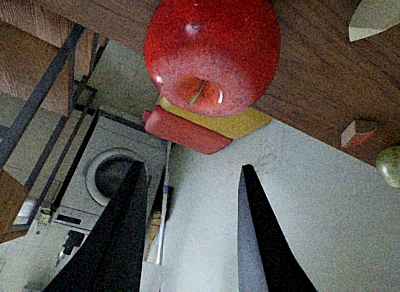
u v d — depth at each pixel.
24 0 0.784
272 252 0.050
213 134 0.961
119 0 0.192
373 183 0.445
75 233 1.655
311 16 0.169
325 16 0.167
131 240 0.063
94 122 2.034
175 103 0.164
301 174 0.616
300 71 0.216
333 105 0.247
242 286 0.068
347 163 0.509
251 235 0.058
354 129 0.255
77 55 0.978
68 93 0.827
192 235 1.078
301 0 0.161
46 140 1.707
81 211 1.617
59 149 1.724
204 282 0.844
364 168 0.471
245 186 0.065
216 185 1.044
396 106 0.228
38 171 0.914
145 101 1.673
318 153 0.591
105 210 0.058
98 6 0.202
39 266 1.904
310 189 0.572
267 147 0.800
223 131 0.909
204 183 1.174
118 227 0.055
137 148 1.904
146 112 0.954
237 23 0.118
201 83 0.149
